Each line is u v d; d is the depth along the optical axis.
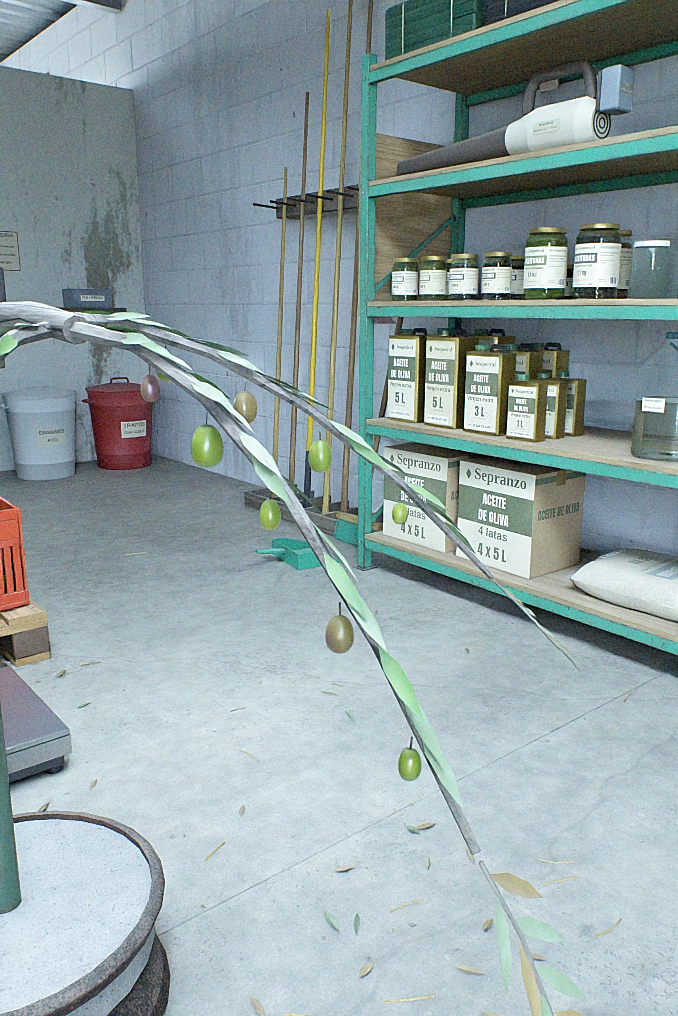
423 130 3.210
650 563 2.377
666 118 2.446
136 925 1.058
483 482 2.645
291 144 3.872
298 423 4.168
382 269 2.927
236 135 4.215
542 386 2.413
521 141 2.357
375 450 3.351
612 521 2.800
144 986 1.124
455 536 0.691
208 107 4.381
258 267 4.238
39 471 4.658
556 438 2.504
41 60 6.040
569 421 2.562
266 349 4.292
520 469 2.559
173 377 0.517
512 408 2.480
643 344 2.614
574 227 2.746
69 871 1.167
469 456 2.812
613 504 2.787
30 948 1.027
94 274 5.059
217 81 4.278
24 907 1.095
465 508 2.727
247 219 4.251
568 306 2.217
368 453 0.673
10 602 2.253
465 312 2.507
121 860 1.196
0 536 2.202
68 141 4.814
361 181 2.784
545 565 2.590
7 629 2.196
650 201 2.527
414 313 2.680
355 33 3.425
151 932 1.125
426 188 2.560
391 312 2.765
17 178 4.673
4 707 1.791
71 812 1.295
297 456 4.214
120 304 5.202
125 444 4.940
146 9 4.738
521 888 0.432
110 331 0.563
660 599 2.210
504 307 2.387
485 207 3.026
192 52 4.425
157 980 1.150
